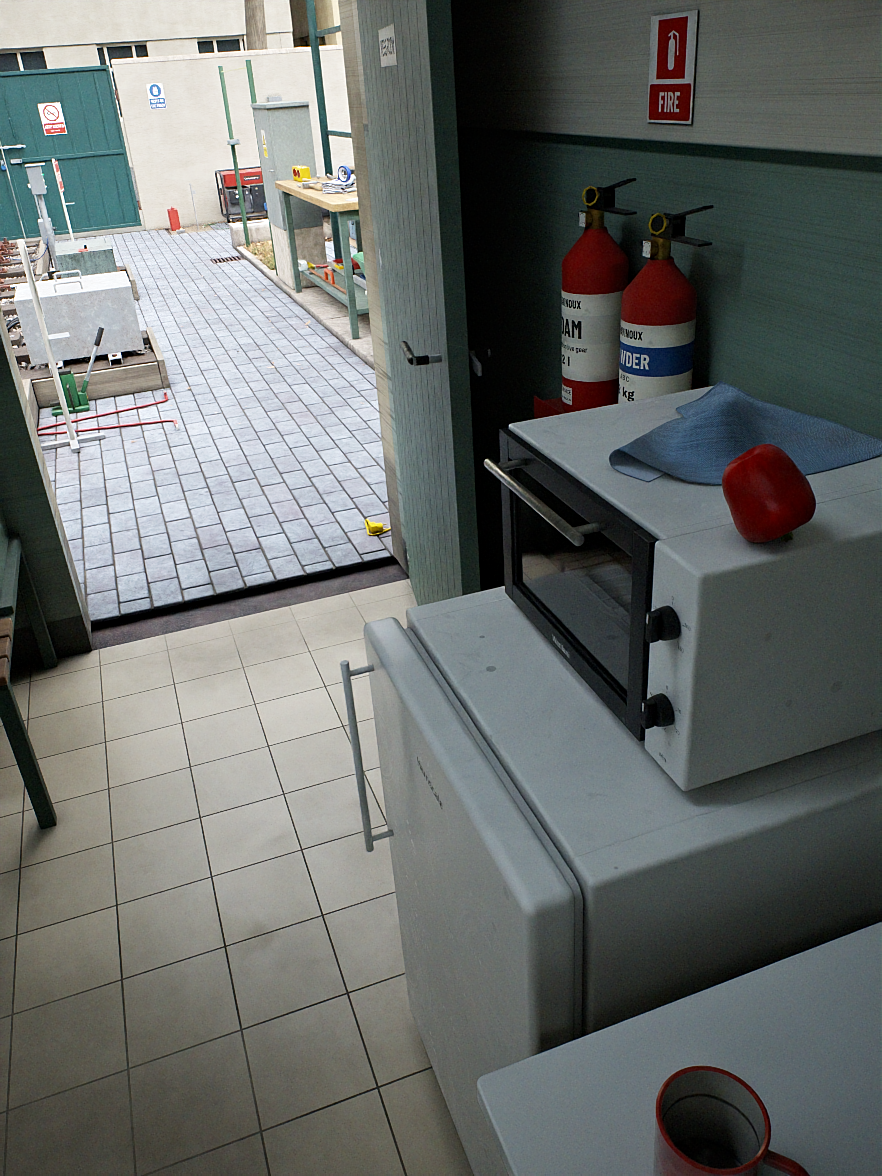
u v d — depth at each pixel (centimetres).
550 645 119.3
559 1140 75.4
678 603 84.3
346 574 331.2
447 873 110.8
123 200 1136.2
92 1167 149.8
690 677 85.2
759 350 130.8
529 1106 78.0
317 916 191.7
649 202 148.3
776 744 92.9
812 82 110.9
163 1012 174.1
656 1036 82.8
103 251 755.3
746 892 92.7
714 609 82.0
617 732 103.1
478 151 206.6
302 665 274.3
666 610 85.1
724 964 97.0
